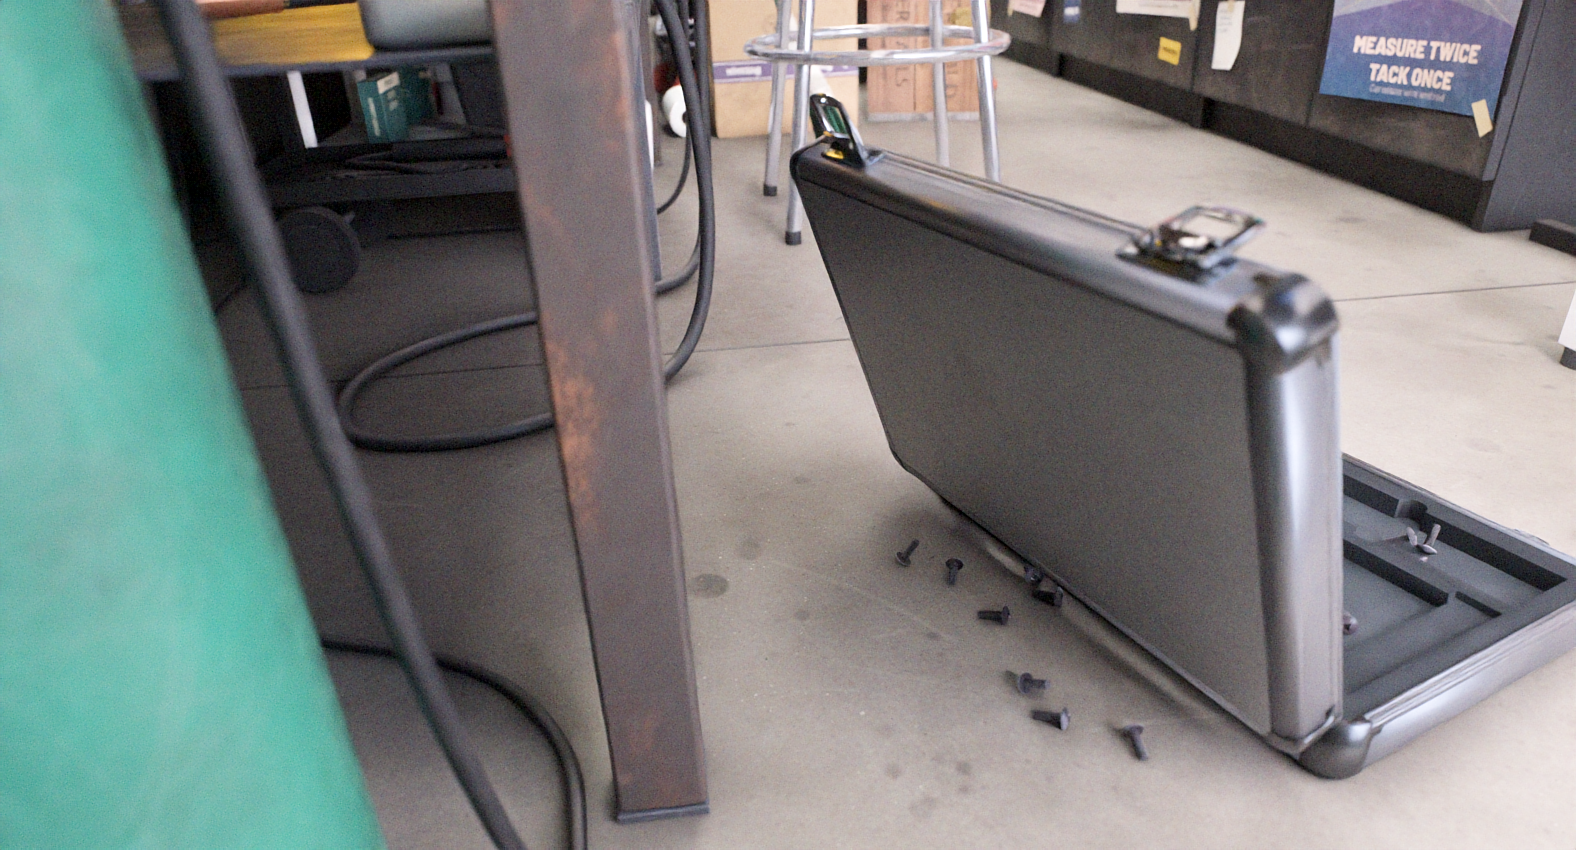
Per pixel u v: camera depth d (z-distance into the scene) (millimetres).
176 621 259
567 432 448
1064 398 529
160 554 252
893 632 709
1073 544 620
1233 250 407
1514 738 595
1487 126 1447
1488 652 601
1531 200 1496
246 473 292
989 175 1566
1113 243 448
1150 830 547
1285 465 407
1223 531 467
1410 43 1573
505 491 907
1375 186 1759
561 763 598
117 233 235
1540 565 677
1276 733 529
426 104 1869
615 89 383
